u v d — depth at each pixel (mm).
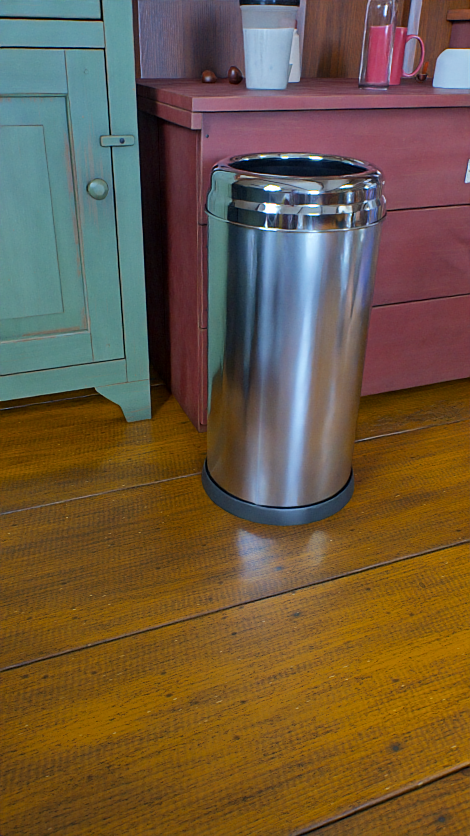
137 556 1000
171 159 1177
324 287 885
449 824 667
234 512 1085
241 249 882
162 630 877
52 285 1158
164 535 1043
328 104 1053
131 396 1318
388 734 752
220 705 780
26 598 923
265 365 944
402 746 739
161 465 1213
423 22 1580
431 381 1445
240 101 1002
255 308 909
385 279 1274
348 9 1503
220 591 941
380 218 896
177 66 1429
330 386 969
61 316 1194
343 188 832
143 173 1365
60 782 697
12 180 1057
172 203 1215
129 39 1023
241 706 780
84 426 1329
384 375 1387
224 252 906
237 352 957
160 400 1429
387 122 1124
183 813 671
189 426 1335
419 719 769
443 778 710
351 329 942
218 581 958
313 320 906
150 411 1350
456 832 661
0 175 1047
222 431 1047
